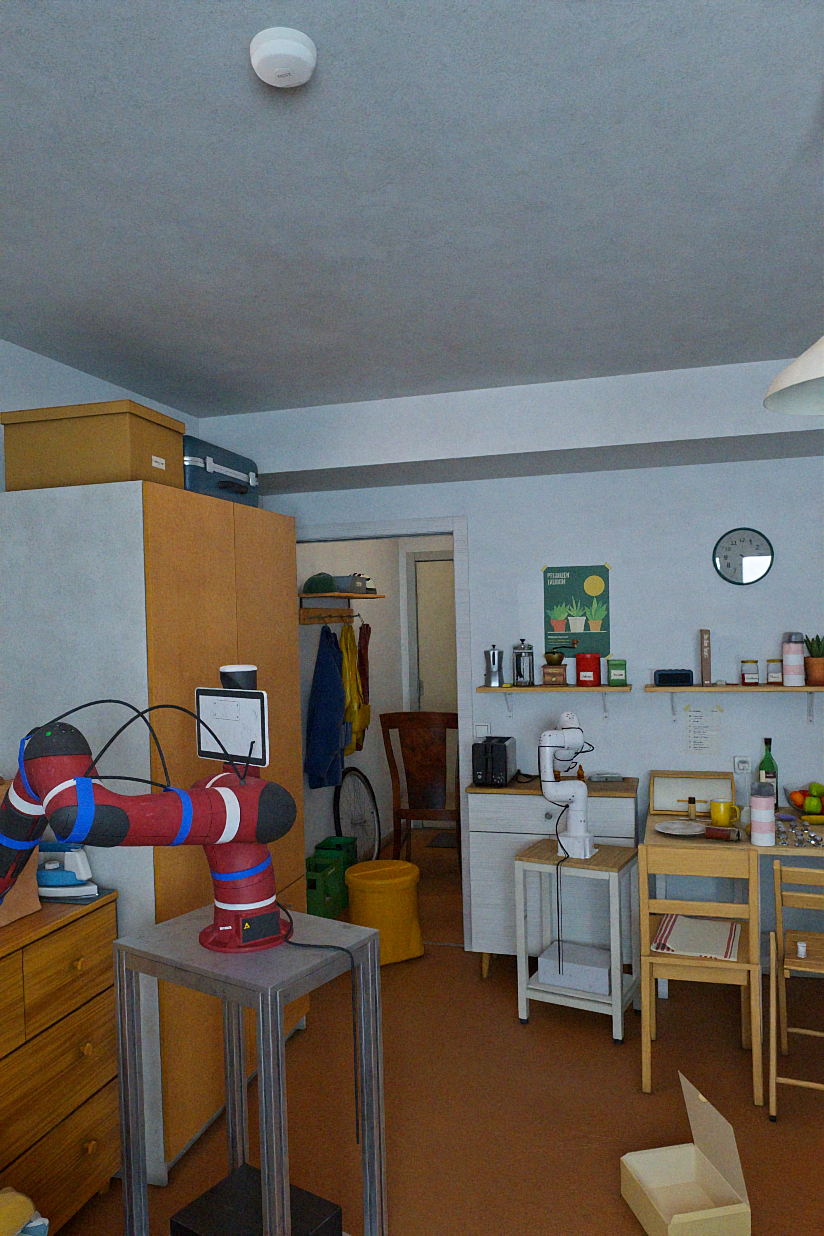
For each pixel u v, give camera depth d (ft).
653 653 12.813
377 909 13.146
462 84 4.843
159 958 6.106
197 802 5.254
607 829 11.918
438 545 21.508
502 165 5.740
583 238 6.902
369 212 6.361
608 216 6.525
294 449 12.218
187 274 7.396
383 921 13.144
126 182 5.814
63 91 4.788
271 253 7.025
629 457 11.885
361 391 11.393
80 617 8.208
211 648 9.019
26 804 5.183
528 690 12.752
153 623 8.019
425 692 21.661
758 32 4.448
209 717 6.532
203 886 8.743
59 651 8.281
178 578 8.446
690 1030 10.812
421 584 21.649
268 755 6.102
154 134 5.249
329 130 5.268
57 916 7.356
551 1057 10.260
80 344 9.145
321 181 5.886
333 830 17.206
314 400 11.790
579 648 13.111
